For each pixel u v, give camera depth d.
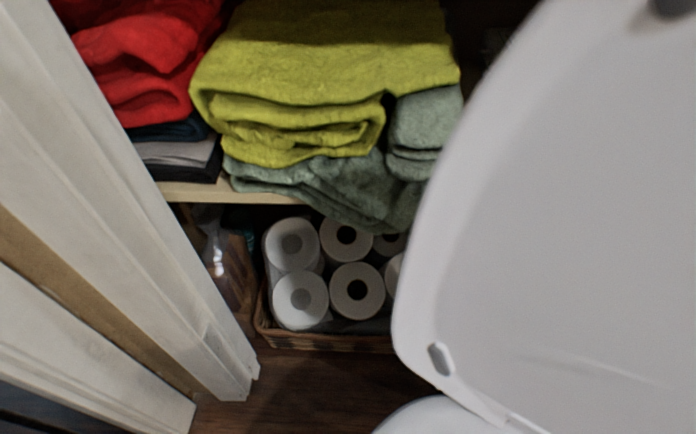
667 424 0.228
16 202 0.312
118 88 0.383
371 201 0.382
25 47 0.259
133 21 0.359
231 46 0.390
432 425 0.370
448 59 0.399
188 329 0.543
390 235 0.943
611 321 0.204
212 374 0.680
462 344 0.302
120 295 0.441
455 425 0.367
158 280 0.450
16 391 0.874
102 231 0.358
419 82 0.353
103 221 0.352
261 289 0.881
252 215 1.032
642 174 0.150
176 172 0.452
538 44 0.125
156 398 0.663
